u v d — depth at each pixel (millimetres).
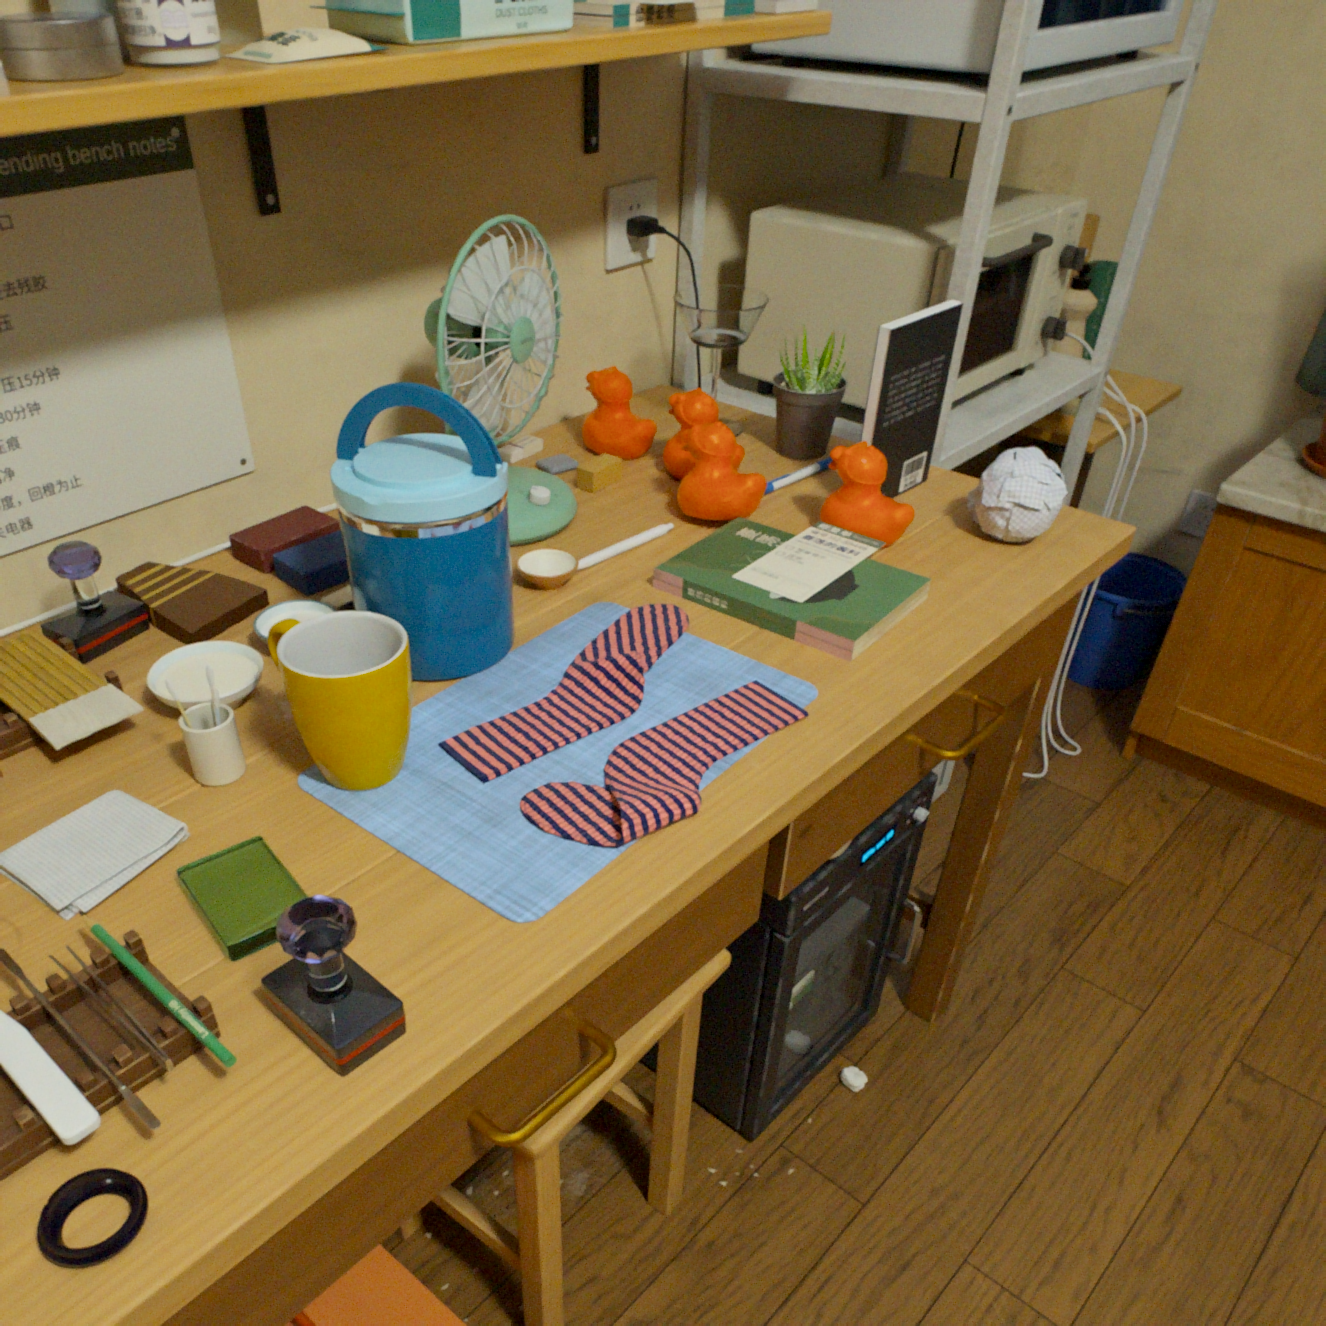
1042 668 1162
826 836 922
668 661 937
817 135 1491
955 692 997
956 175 1787
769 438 1326
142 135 882
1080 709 2218
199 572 1017
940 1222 1361
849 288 1296
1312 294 1924
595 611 1002
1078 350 1838
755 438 1326
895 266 1247
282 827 773
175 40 714
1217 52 1858
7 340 877
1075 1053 1559
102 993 646
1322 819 1920
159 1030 604
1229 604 1817
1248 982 1660
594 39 898
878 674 924
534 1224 1053
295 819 780
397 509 815
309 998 617
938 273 1217
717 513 1111
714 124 1342
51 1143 573
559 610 1007
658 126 1278
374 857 749
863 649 950
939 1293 1292
